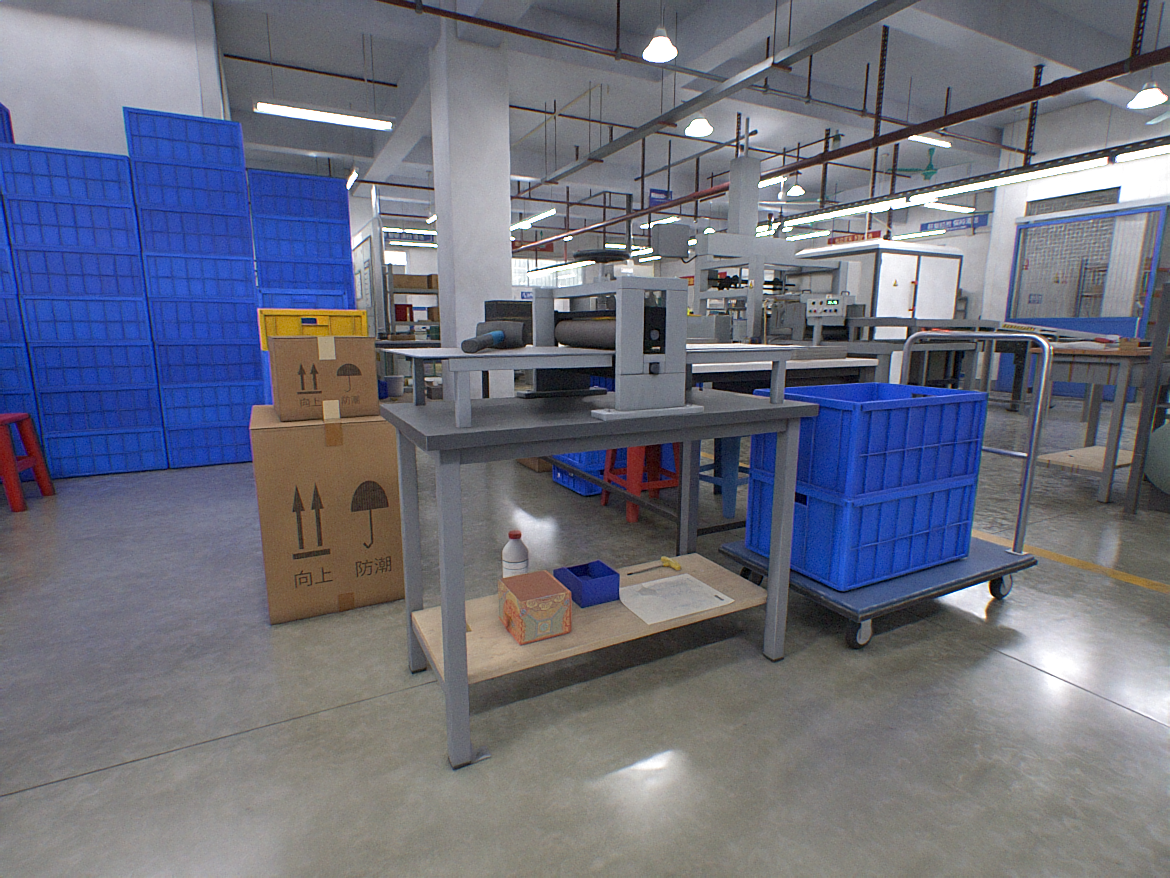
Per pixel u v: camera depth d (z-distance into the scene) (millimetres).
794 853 1062
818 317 4850
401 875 1018
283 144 8220
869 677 1597
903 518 1792
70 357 3585
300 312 2377
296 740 1350
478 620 1528
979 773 1254
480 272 5396
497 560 2393
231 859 1048
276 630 1838
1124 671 1627
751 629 1850
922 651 1726
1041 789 1210
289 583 1872
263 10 4665
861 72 6740
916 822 1129
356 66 6607
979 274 12834
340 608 1956
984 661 1674
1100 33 5795
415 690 1536
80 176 3471
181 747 1327
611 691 1534
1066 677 1598
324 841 1085
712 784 1222
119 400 3727
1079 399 5940
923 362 5508
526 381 9627
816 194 12765
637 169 10739
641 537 2657
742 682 1573
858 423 1619
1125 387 3068
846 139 9142
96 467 3727
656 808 1161
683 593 1682
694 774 1249
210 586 2149
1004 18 5121
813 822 1129
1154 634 1824
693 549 1991
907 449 1735
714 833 1104
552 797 1188
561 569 1691
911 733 1377
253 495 3307
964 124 8260
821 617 1927
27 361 3491
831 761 1288
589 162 6947
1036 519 2916
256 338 4010
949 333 2178
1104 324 7582
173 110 4534
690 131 7176
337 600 1948
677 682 1573
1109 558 2424
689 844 1080
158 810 1154
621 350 1259
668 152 9838
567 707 1469
